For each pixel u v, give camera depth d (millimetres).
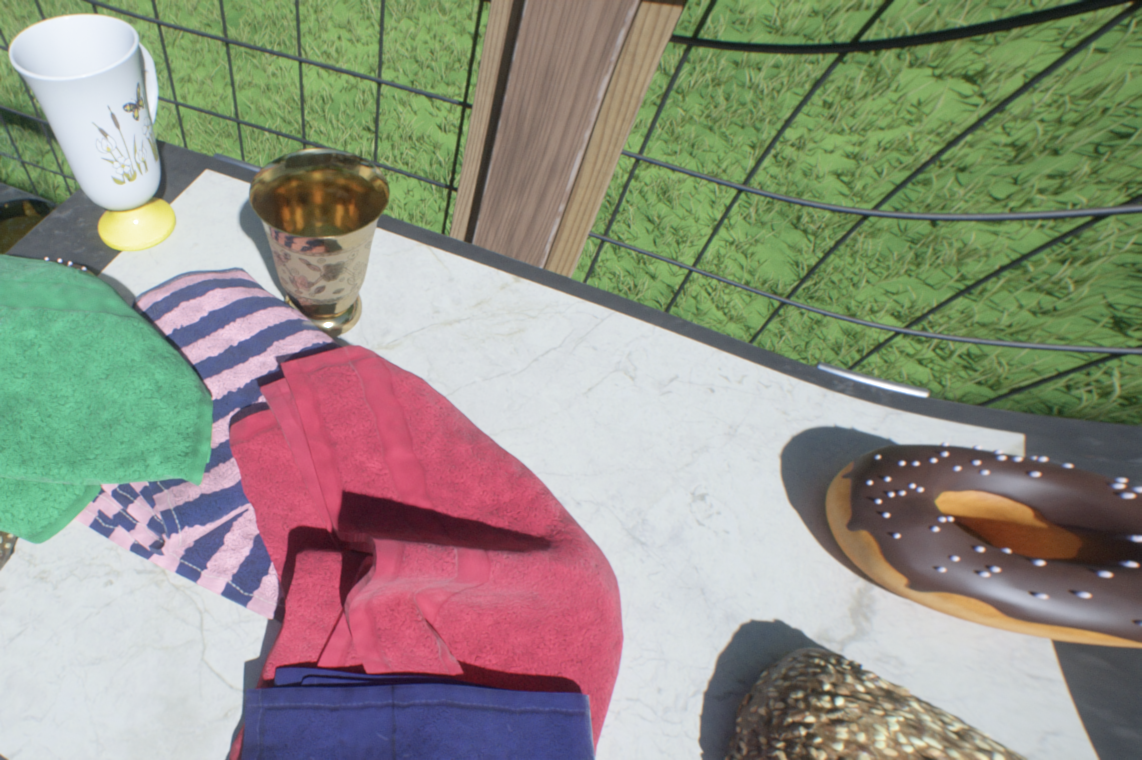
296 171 396
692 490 380
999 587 313
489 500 333
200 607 342
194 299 411
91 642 332
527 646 310
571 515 336
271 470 337
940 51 3050
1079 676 332
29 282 369
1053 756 314
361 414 341
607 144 581
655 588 348
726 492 379
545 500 330
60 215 513
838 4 3317
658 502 376
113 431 335
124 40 405
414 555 269
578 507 374
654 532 366
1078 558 326
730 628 336
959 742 278
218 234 498
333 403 341
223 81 3077
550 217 654
